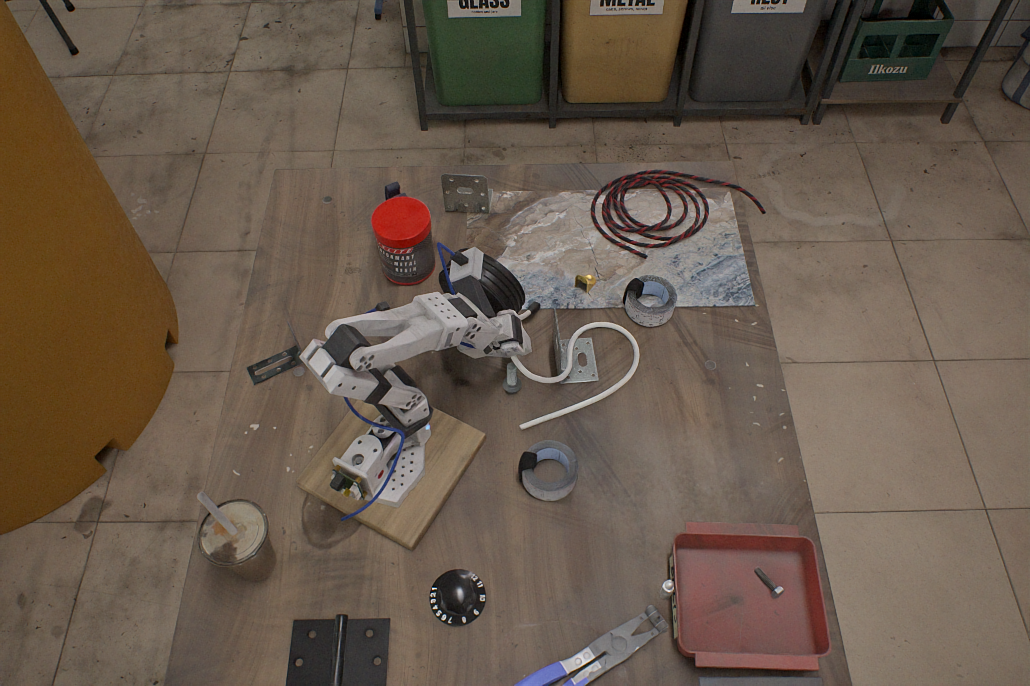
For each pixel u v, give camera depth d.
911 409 1.968
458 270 0.895
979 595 1.711
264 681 0.822
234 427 0.989
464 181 1.125
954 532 1.791
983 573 1.737
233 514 0.827
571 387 1.013
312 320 1.078
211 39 2.849
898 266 2.219
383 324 0.781
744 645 0.831
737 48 2.340
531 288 1.099
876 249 2.255
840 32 2.481
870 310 2.137
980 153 2.466
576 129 2.549
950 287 2.176
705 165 1.230
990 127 2.531
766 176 2.421
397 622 0.854
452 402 1.004
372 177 1.226
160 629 1.700
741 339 1.049
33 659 1.667
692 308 1.079
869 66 2.458
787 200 2.365
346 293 1.102
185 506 1.856
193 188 2.432
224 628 0.853
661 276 1.107
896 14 2.662
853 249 2.256
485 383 1.018
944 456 1.895
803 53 2.356
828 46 2.307
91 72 2.759
